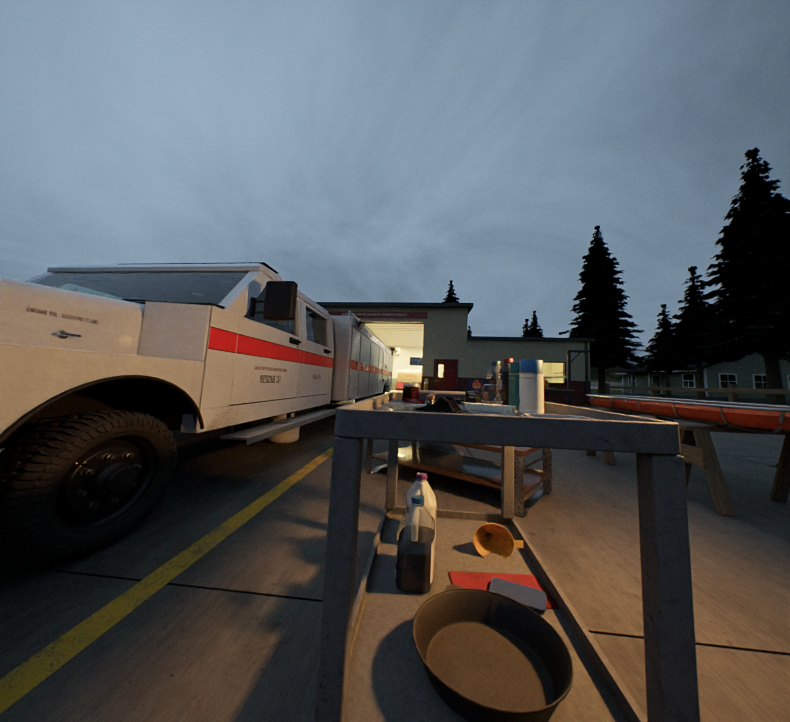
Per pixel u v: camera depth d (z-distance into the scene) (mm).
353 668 672
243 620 959
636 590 1164
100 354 1263
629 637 942
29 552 1073
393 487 1439
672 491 487
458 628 786
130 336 1756
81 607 990
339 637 512
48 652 828
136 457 1504
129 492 1510
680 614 466
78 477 1253
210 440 3588
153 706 703
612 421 505
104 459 1345
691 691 453
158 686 748
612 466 3003
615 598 1115
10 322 1248
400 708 593
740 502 2133
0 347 965
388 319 13960
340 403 9793
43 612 964
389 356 9459
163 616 964
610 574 1258
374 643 738
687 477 2227
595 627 977
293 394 3146
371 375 6381
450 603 820
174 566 1216
